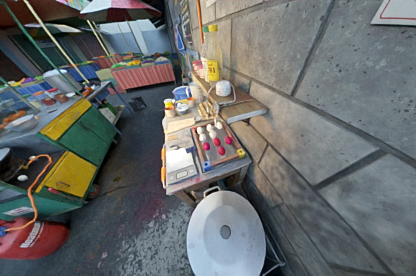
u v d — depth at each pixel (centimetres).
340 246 25.8
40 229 75.7
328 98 20.7
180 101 115.1
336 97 19.5
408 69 11.6
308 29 20.2
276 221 54.8
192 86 99.0
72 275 74.8
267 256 52.0
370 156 17.5
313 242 34.8
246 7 32.9
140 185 129.2
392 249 16.4
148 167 147.3
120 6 221.9
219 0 45.2
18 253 62.2
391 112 13.9
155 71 345.9
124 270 78.4
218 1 46.2
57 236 84.3
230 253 34.0
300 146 29.8
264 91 36.9
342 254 25.7
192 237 38.3
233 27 42.1
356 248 22.2
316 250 33.7
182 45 161.3
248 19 33.7
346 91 17.9
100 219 104.0
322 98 21.7
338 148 21.4
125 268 79.3
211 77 48.8
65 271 76.1
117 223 101.5
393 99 13.4
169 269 79.0
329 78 19.6
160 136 193.0
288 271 56.5
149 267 79.9
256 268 32.1
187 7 90.3
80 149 112.1
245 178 81.3
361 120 17.2
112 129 170.7
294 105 28.0
